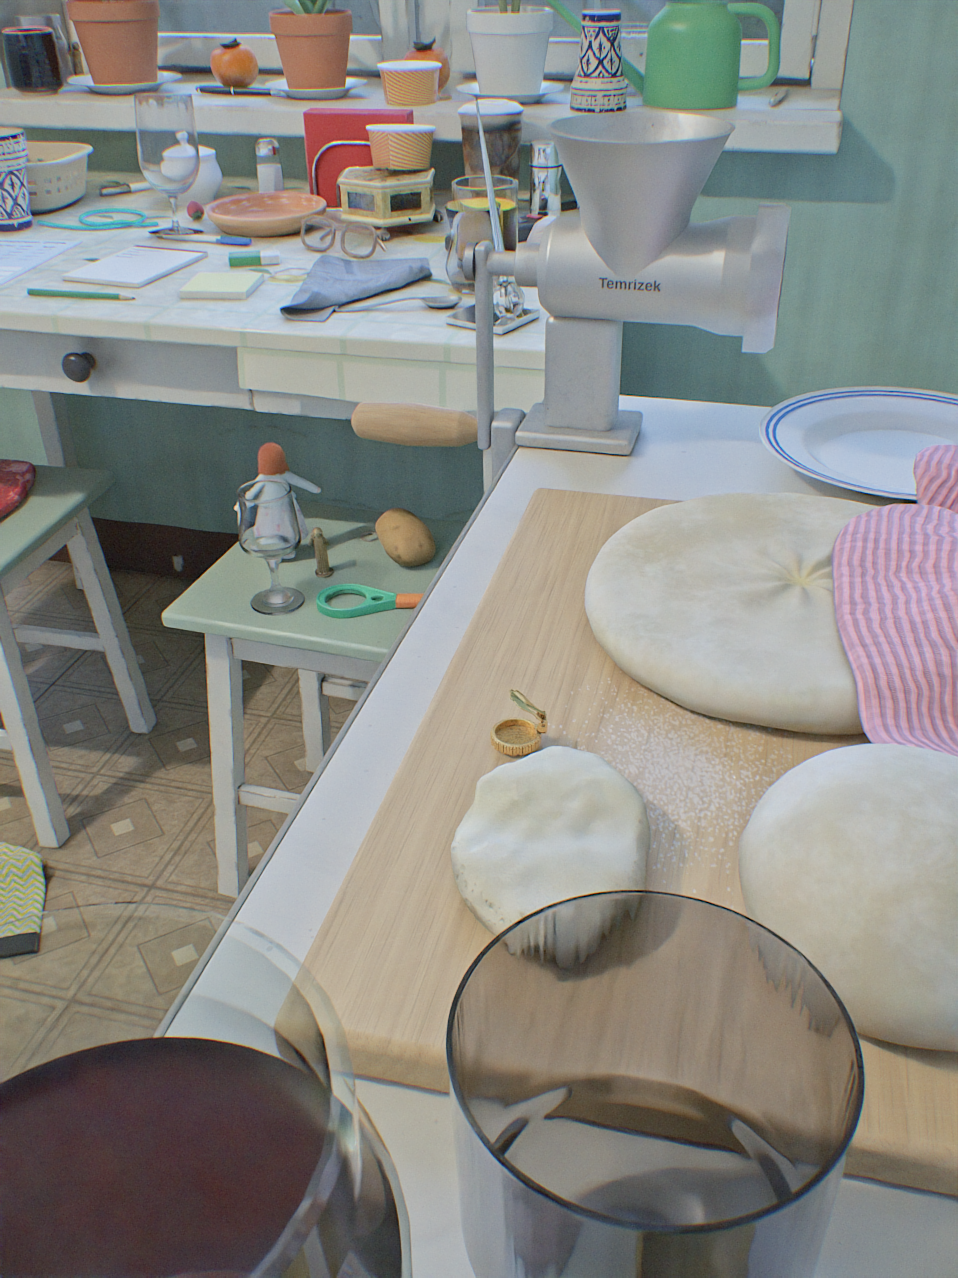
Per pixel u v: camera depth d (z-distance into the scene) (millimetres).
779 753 426
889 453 678
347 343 1210
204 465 2185
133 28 1787
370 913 362
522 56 1661
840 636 453
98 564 1731
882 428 708
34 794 1631
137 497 2262
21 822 1720
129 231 1594
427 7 1921
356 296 1299
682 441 709
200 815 1728
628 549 522
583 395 689
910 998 301
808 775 349
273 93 1803
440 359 1193
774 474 668
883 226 1682
